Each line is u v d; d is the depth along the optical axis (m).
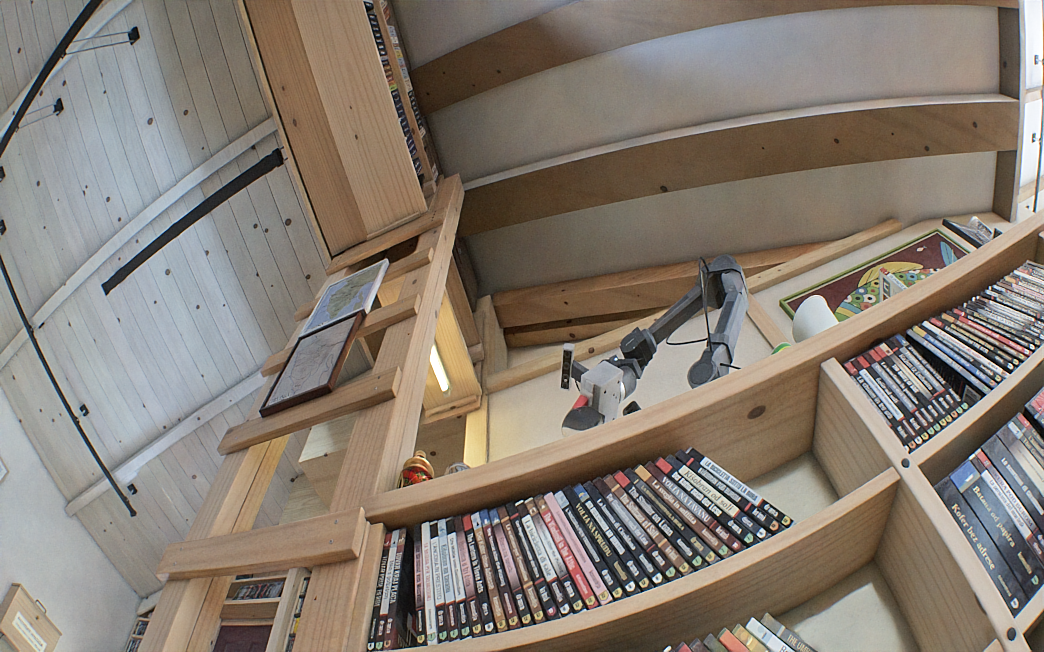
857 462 0.531
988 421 0.412
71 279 1.913
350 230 1.900
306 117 1.688
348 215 1.872
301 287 2.660
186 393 2.519
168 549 0.727
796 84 1.898
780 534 0.455
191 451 2.633
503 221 2.627
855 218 2.073
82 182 1.850
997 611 0.240
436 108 2.415
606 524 0.574
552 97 2.353
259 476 0.991
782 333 1.732
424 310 1.272
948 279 0.577
